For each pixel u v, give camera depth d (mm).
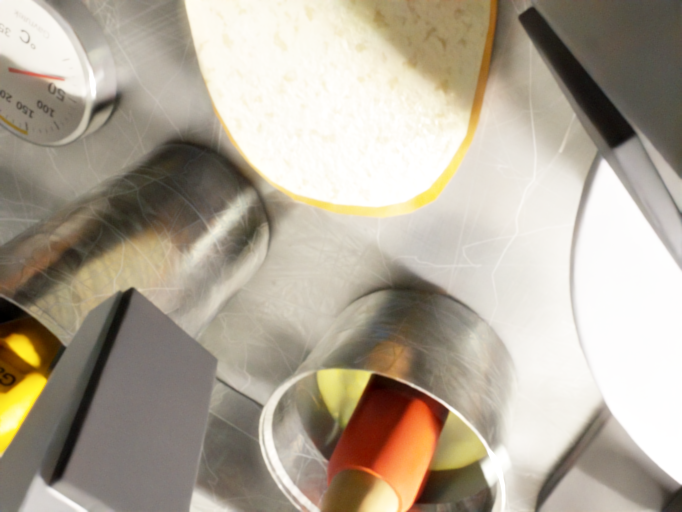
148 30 274
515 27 227
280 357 338
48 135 296
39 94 287
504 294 278
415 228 277
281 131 242
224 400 352
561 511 310
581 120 76
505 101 240
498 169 253
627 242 149
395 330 264
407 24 209
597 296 157
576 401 291
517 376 295
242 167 291
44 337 235
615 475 289
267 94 236
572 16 67
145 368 90
